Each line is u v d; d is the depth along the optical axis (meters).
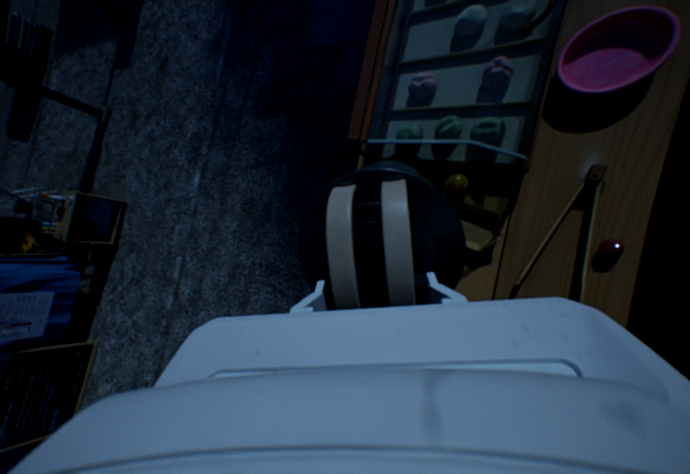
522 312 0.131
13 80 2.948
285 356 0.126
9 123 5.406
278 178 1.996
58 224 2.708
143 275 2.746
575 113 0.481
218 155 2.373
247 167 2.176
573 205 0.468
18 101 5.272
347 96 1.772
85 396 2.980
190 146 2.591
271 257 1.942
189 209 2.491
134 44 3.350
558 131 0.489
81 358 2.948
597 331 0.114
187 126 2.658
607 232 0.444
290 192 1.930
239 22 2.409
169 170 2.716
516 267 0.497
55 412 2.900
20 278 2.616
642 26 0.448
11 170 5.100
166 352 2.427
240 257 2.101
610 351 0.105
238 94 2.323
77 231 2.969
